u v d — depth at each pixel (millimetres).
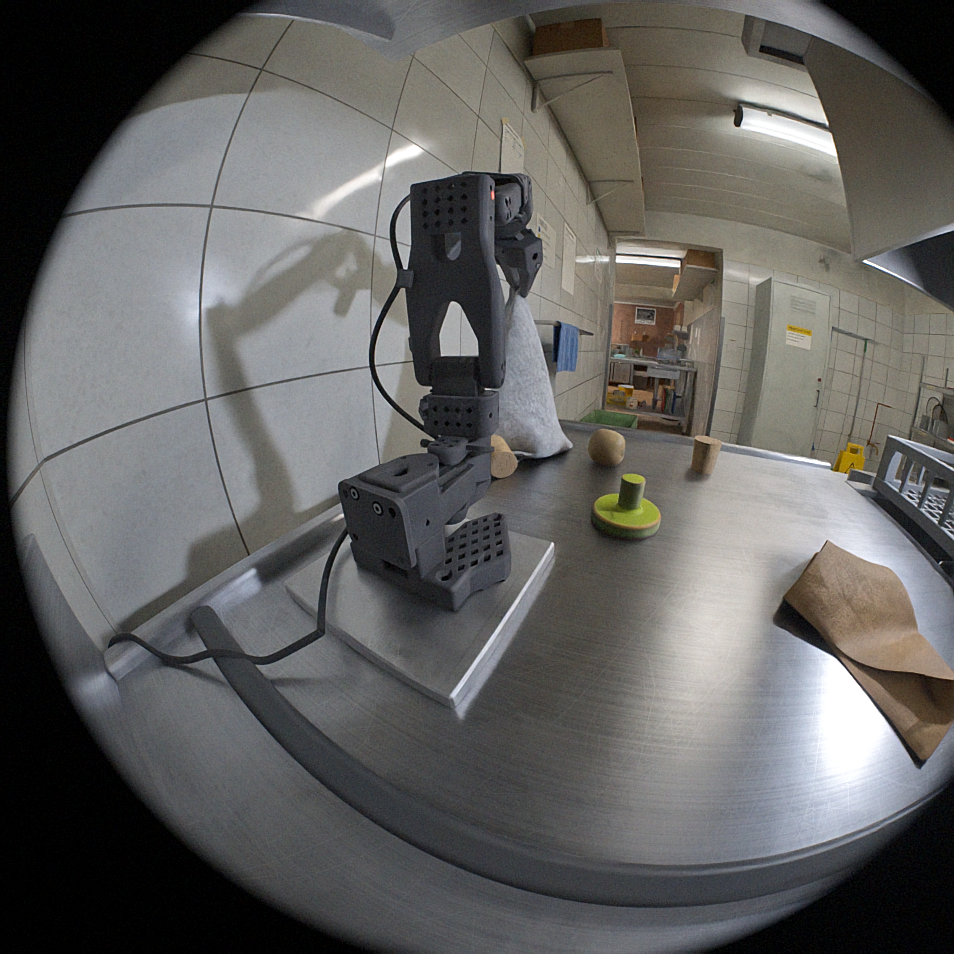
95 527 76
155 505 147
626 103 669
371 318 400
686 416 3894
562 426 596
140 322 109
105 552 84
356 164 273
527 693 126
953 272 185
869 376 1927
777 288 1800
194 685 69
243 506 253
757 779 64
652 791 73
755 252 2059
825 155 711
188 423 182
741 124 749
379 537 149
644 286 5605
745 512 301
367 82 200
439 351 216
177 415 169
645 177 1679
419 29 95
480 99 428
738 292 2243
